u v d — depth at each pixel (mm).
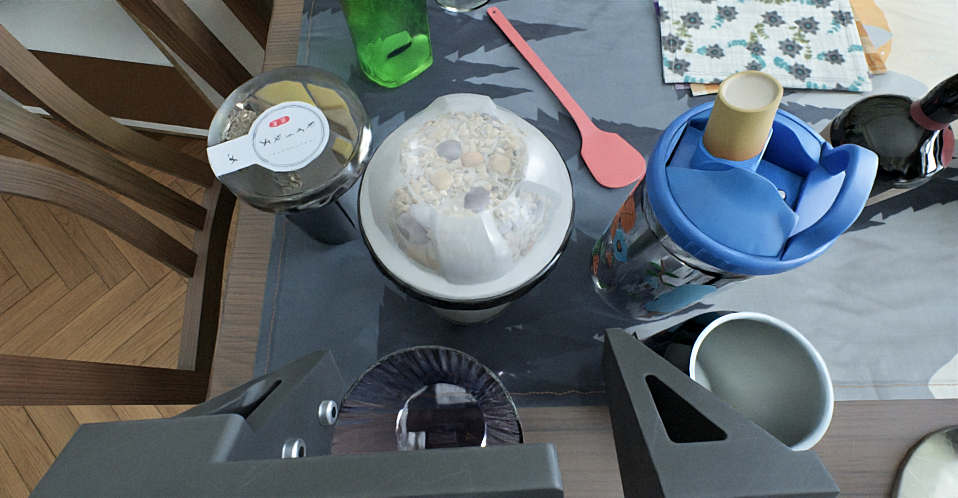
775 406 226
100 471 77
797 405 211
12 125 338
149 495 72
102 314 1095
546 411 297
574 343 310
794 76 377
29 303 1109
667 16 403
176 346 1064
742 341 241
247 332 319
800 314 314
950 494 263
